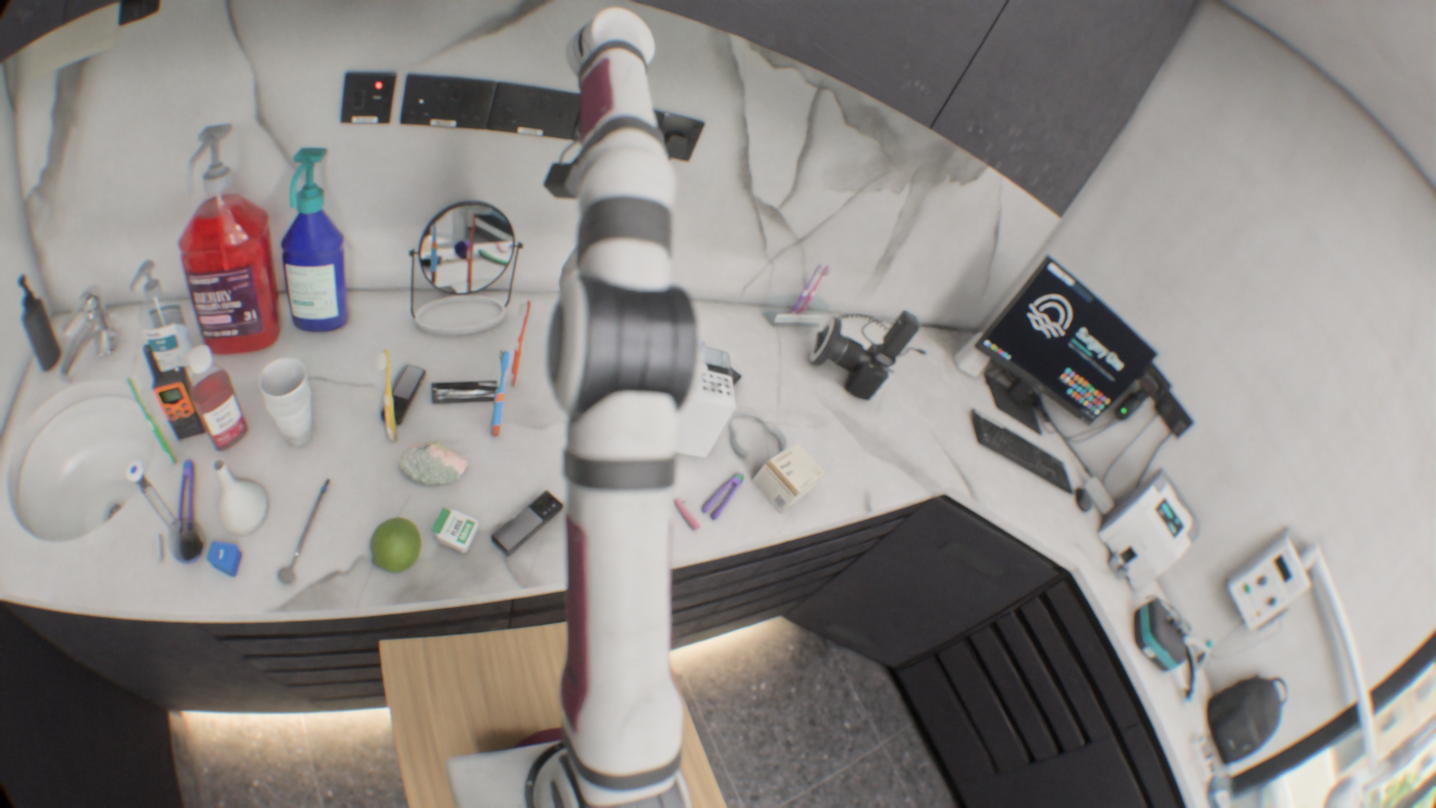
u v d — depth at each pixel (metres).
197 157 0.324
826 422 1.066
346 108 0.528
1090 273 1.480
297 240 0.551
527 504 0.646
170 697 0.498
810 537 0.967
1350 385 0.650
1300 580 0.732
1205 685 0.979
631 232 0.234
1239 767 0.761
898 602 1.431
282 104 0.465
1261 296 0.931
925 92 0.545
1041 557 1.196
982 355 1.521
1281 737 0.649
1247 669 0.876
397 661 0.476
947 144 1.080
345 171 0.607
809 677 1.632
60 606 0.172
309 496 0.513
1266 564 0.856
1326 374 0.735
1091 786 0.943
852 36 0.454
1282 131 0.721
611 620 0.225
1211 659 1.014
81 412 0.353
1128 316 1.371
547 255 0.925
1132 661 0.926
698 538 0.744
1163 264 1.234
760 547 0.881
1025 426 1.510
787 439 0.979
